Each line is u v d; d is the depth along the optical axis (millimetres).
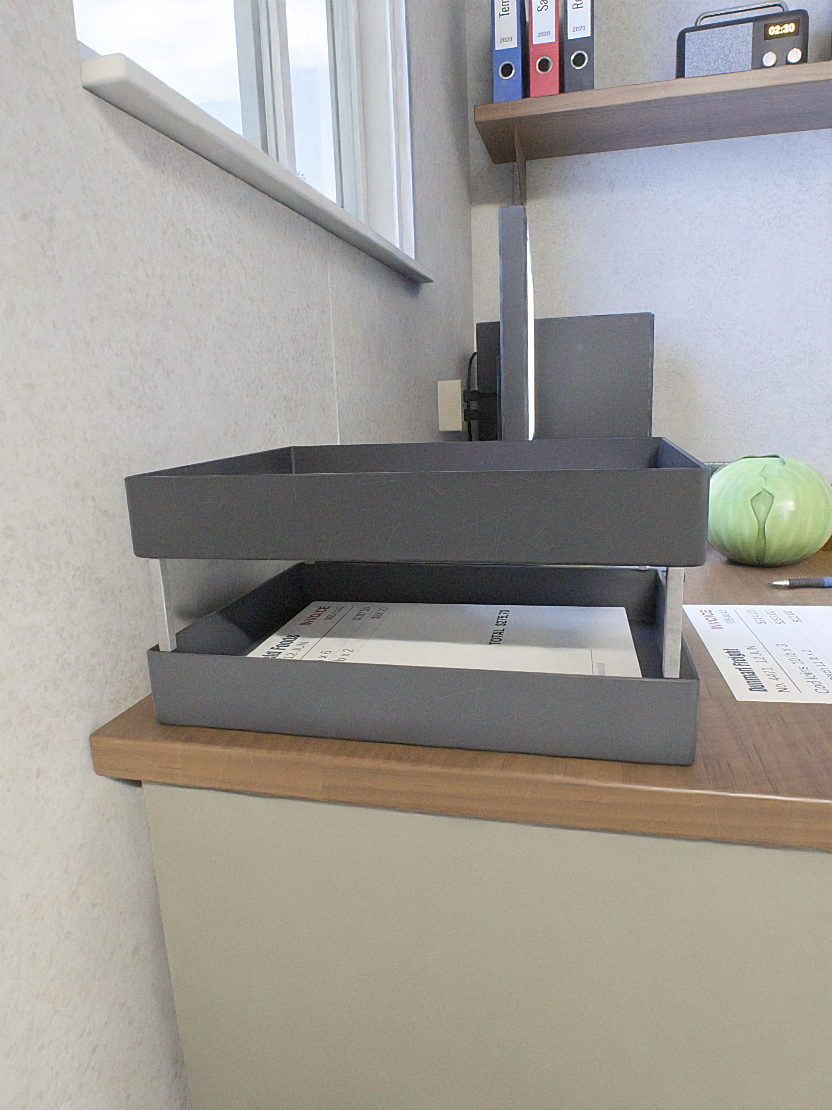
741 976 396
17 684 398
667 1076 422
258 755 419
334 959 464
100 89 445
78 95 436
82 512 449
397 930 446
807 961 385
